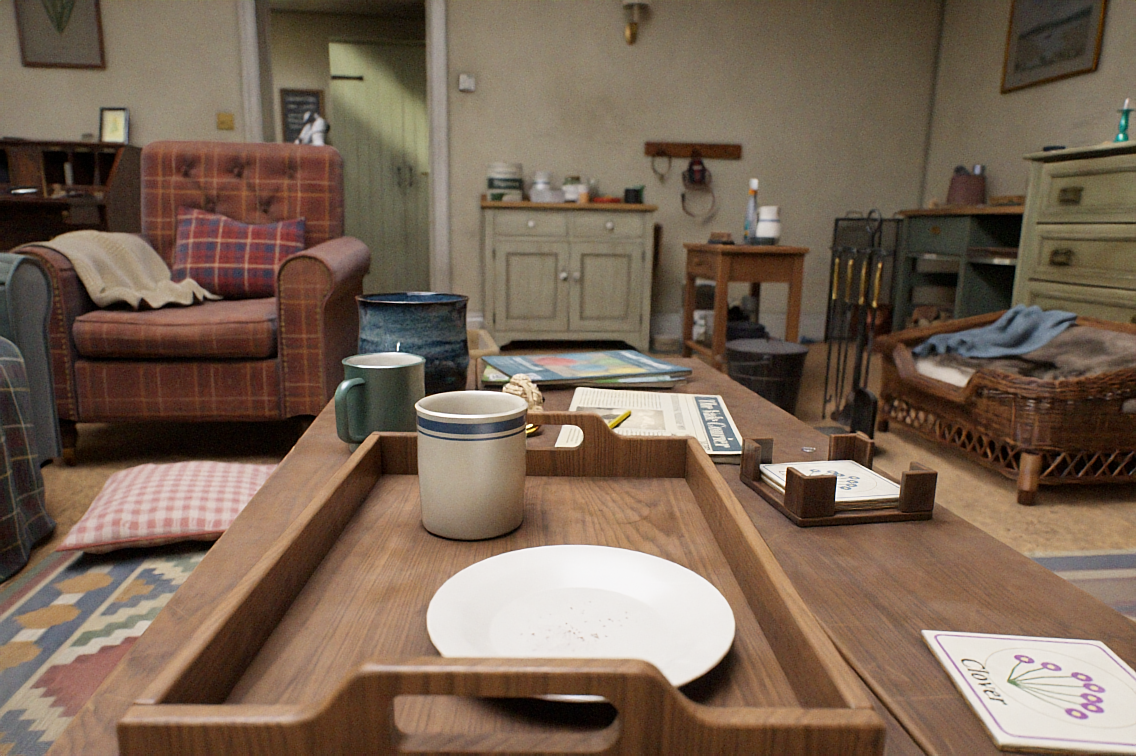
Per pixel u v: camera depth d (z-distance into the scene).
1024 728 0.362
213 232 2.490
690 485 0.676
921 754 0.351
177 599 0.479
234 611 0.379
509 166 4.146
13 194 3.697
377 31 6.536
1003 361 2.273
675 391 1.114
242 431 2.515
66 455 2.100
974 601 0.497
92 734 0.353
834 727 0.300
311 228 2.620
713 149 4.492
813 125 4.554
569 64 4.316
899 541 0.590
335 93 6.111
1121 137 2.570
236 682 0.382
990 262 3.459
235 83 4.126
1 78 3.987
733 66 4.428
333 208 2.657
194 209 2.534
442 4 4.153
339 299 2.328
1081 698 0.387
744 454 0.714
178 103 4.112
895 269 4.719
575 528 0.585
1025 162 3.844
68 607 1.356
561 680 0.293
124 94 4.072
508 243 4.030
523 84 4.307
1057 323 2.391
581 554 0.500
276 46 6.464
